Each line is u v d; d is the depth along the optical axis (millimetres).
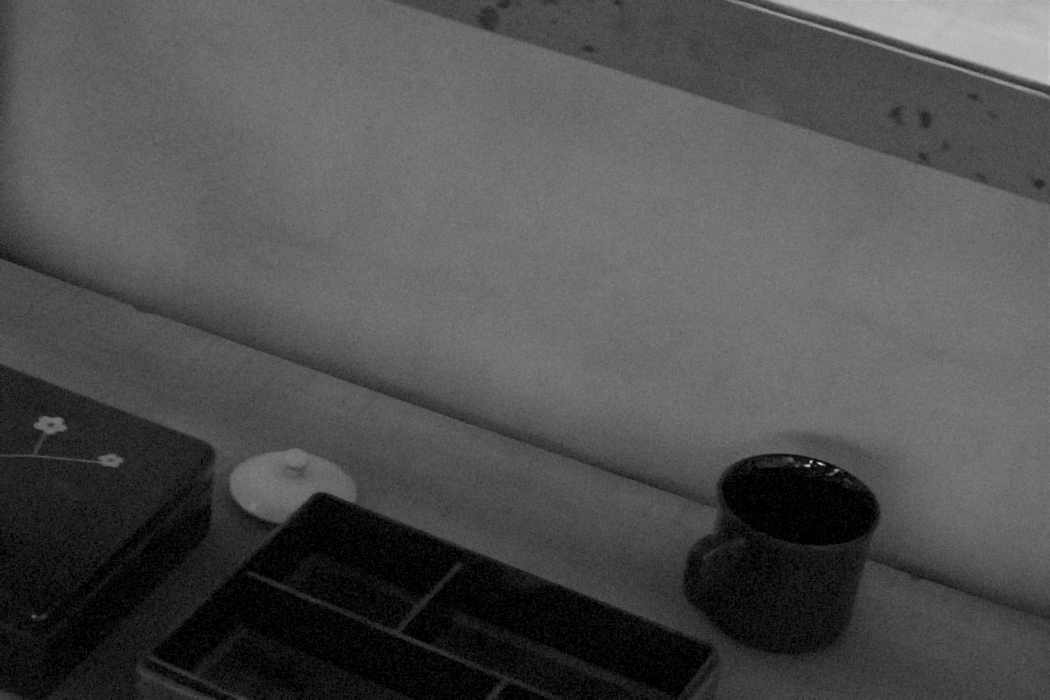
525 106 1570
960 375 1558
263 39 1606
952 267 1530
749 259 1568
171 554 1444
